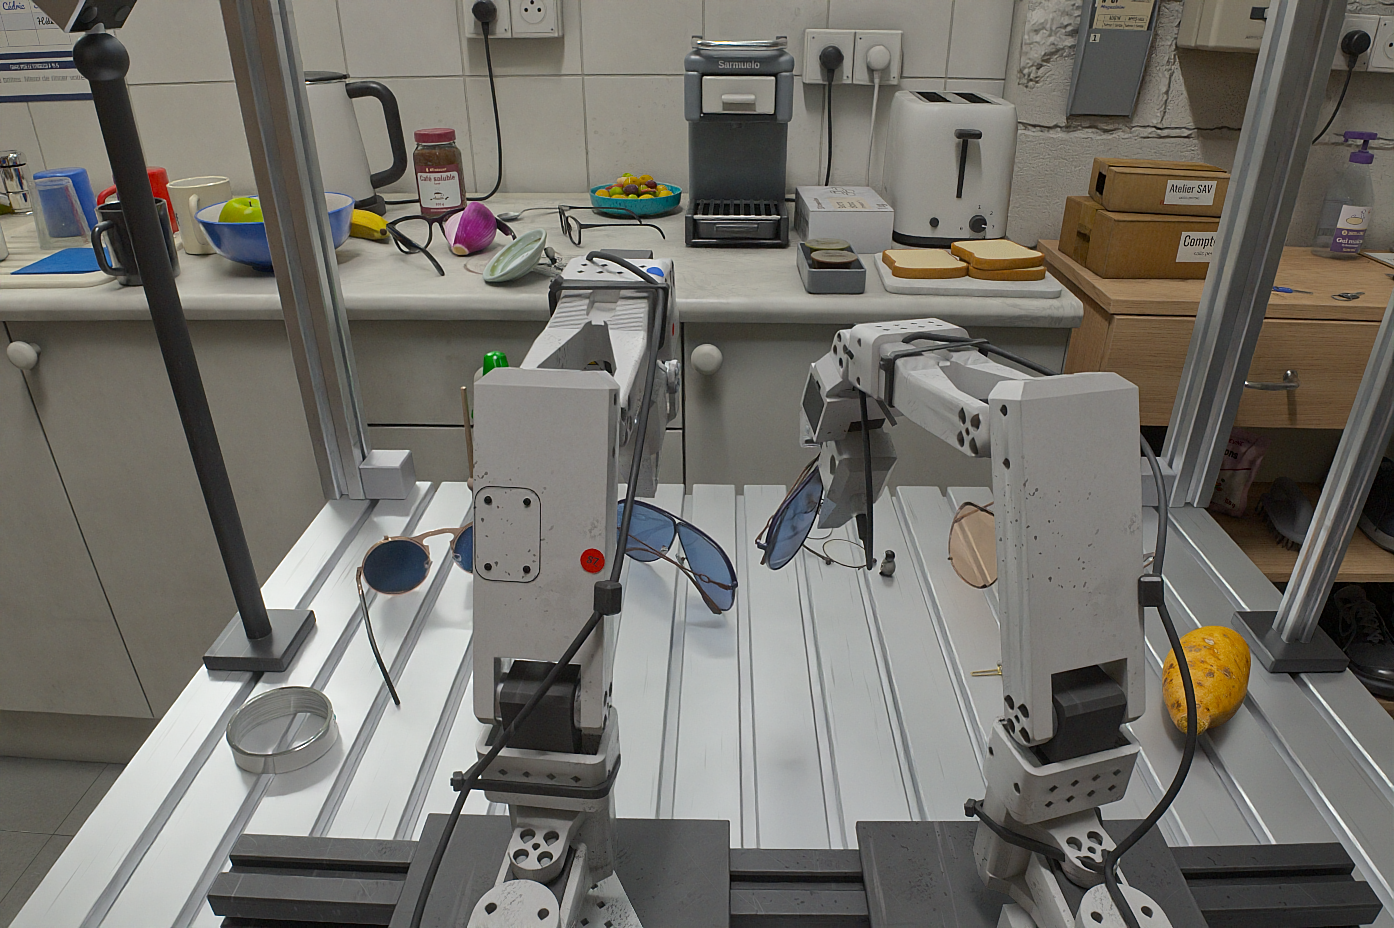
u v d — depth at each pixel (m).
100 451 1.159
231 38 0.649
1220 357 0.756
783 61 1.118
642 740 0.566
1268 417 1.253
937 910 0.407
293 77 0.685
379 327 1.067
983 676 0.620
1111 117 1.391
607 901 0.395
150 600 1.274
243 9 0.645
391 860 0.436
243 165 1.533
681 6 1.400
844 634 0.662
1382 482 1.494
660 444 0.518
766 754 0.555
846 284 1.027
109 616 1.291
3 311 1.046
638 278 0.432
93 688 1.362
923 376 0.401
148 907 0.451
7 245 1.283
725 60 1.119
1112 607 0.337
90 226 1.341
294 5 1.410
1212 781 0.531
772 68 1.122
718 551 0.661
